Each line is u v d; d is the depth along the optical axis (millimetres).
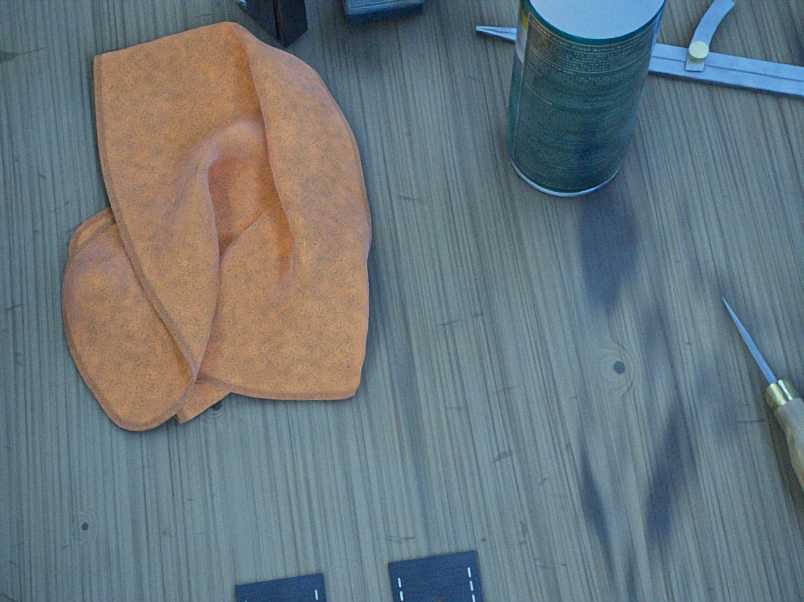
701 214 774
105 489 724
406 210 778
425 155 789
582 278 761
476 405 737
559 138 722
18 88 809
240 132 763
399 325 753
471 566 705
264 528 716
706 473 722
